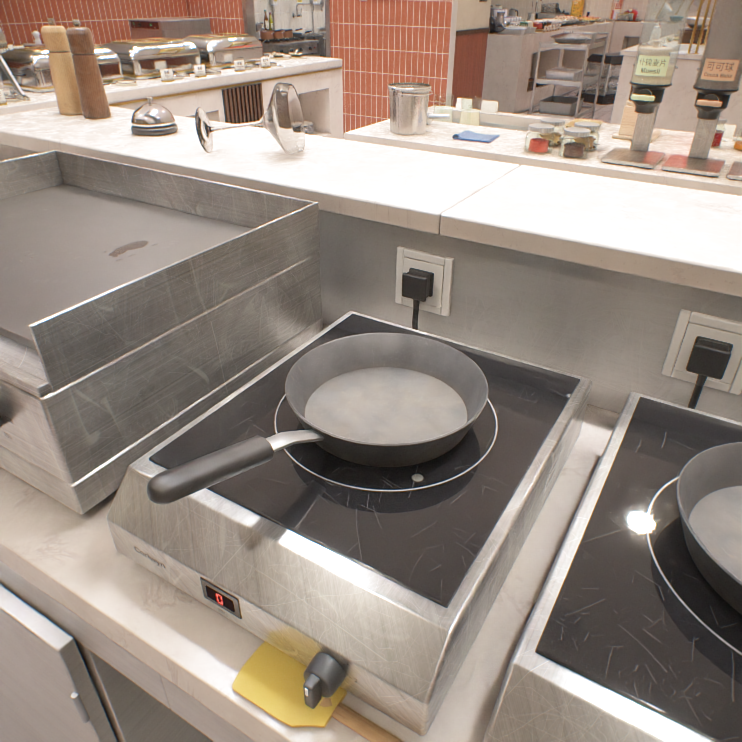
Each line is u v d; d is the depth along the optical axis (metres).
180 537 0.517
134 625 0.527
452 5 5.492
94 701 0.667
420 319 0.894
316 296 0.859
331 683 0.436
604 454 0.578
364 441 0.577
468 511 0.508
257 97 4.326
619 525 0.497
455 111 2.890
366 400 0.634
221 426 0.603
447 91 5.886
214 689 0.481
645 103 1.910
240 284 0.712
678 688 0.381
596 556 0.469
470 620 0.456
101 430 0.597
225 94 4.065
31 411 0.552
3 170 0.969
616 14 11.018
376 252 0.880
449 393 0.647
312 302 0.854
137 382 0.620
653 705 0.372
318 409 0.620
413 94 2.297
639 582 0.449
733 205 0.805
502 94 7.555
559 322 0.781
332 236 0.908
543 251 0.718
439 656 0.415
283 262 0.771
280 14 8.246
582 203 0.806
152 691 0.567
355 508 0.510
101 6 6.108
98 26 6.139
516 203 0.803
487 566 0.465
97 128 1.191
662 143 2.299
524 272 0.775
